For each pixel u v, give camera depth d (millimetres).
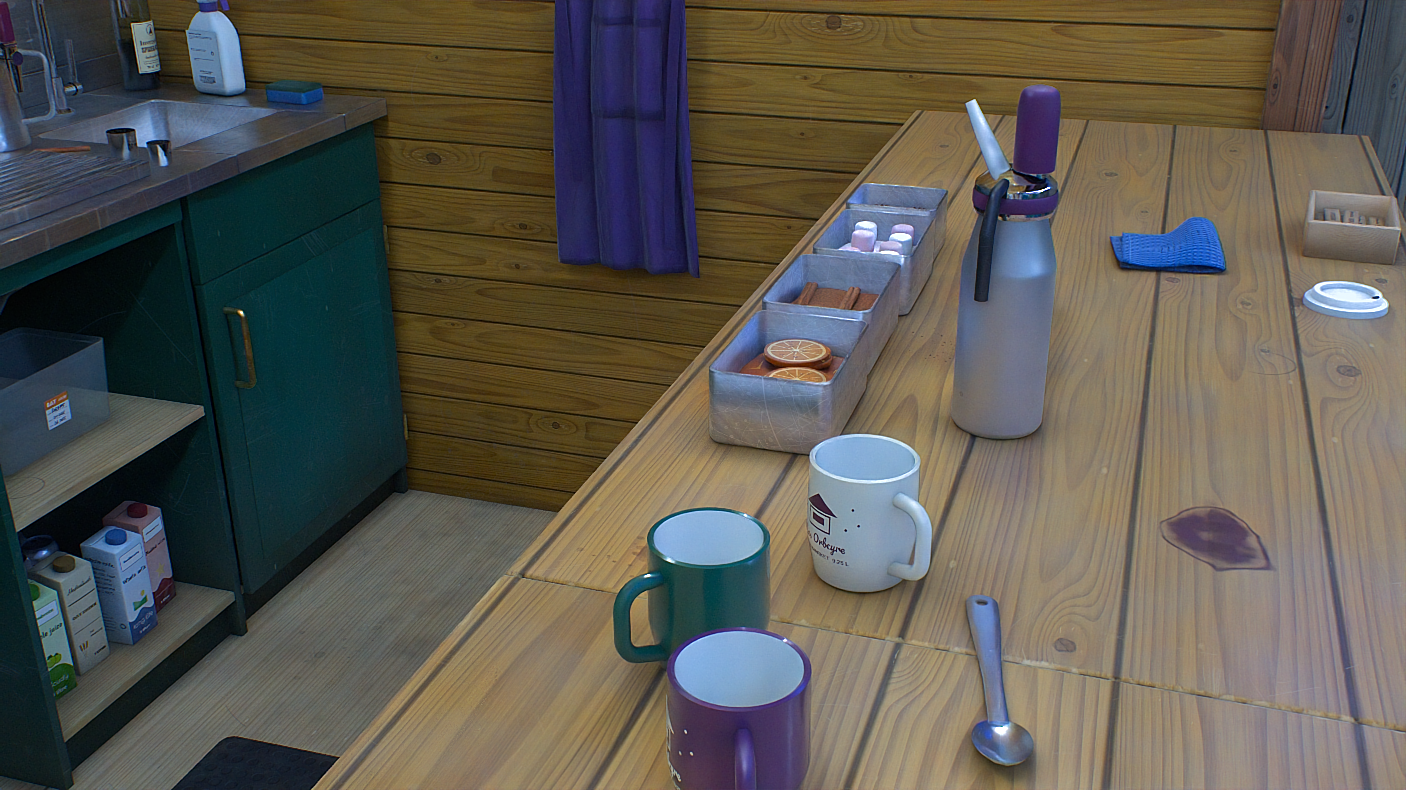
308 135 2580
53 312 2481
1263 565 1025
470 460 3109
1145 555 1039
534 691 887
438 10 2713
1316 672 902
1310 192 1783
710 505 1114
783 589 997
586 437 2988
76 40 2840
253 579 2624
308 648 2609
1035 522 1085
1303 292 1568
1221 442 1215
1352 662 913
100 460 2259
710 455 1197
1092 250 1714
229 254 2439
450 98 2778
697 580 849
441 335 3004
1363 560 1031
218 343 2440
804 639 939
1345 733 845
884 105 2511
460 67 2745
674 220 2645
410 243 2938
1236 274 1627
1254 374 1353
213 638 2606
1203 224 1694
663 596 867
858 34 2477
